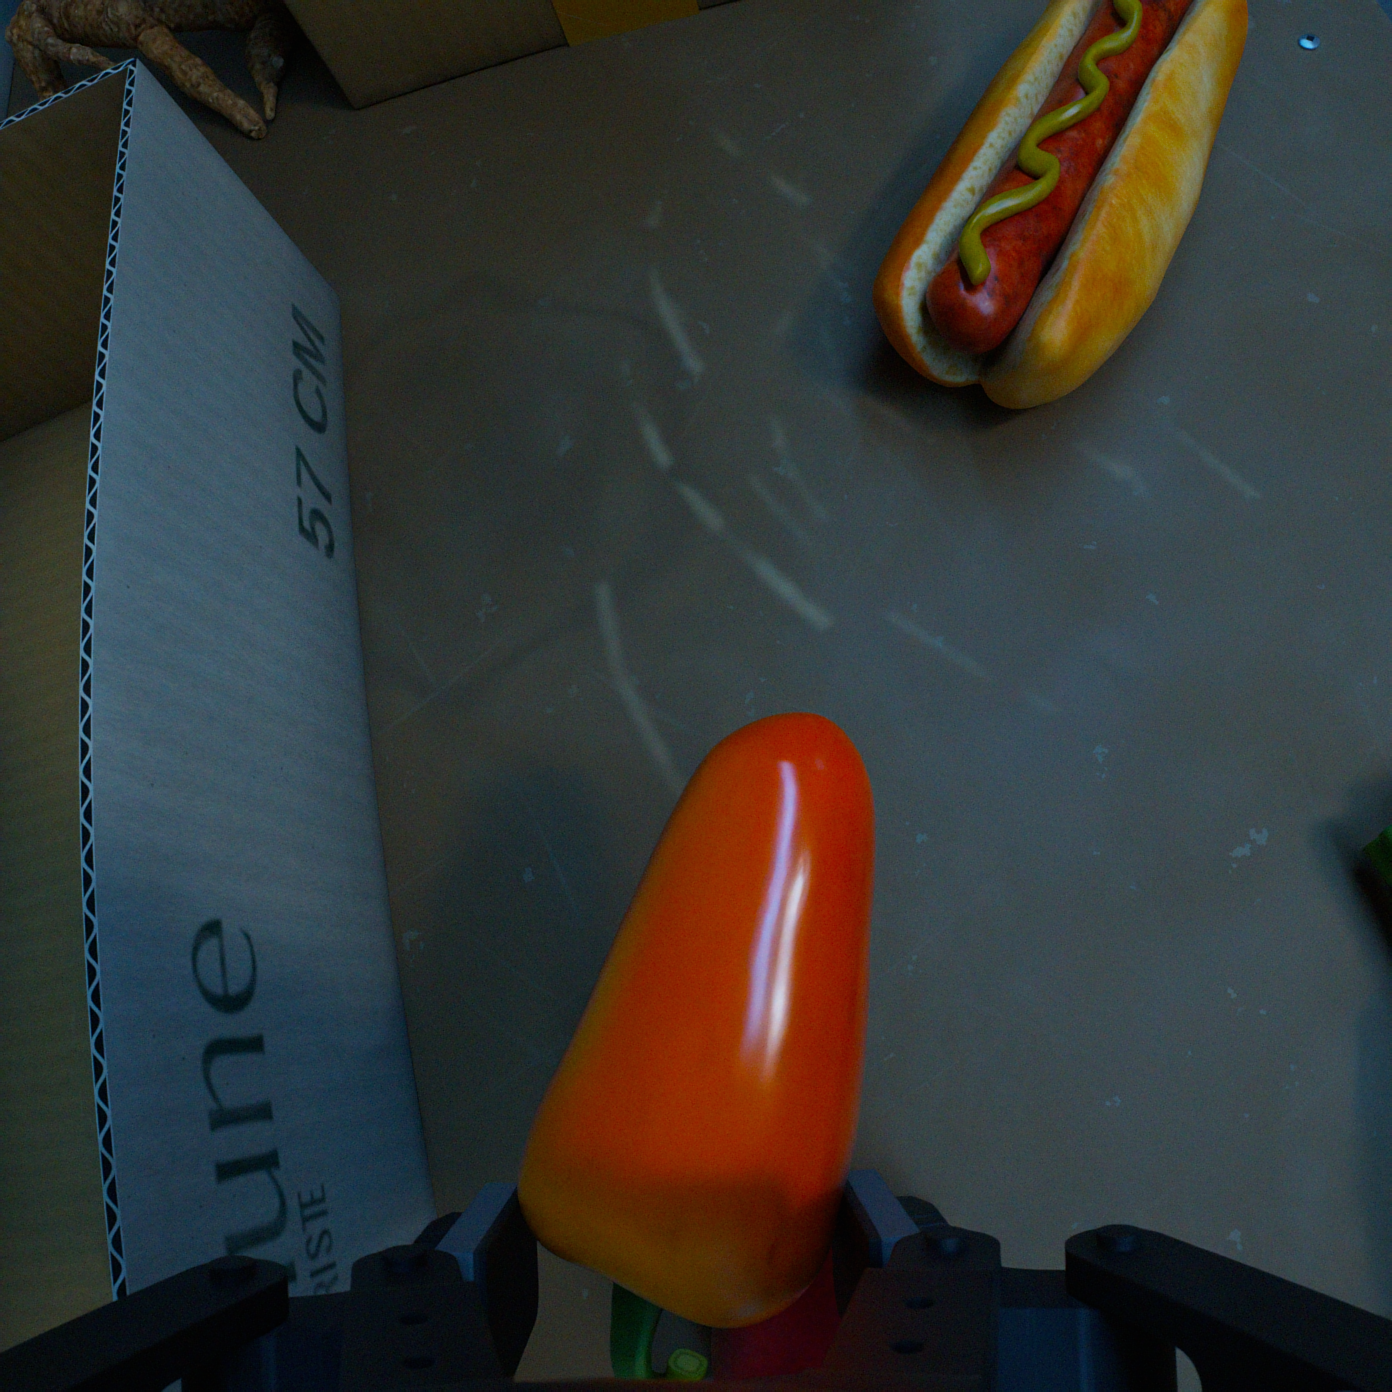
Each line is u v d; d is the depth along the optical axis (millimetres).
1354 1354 68
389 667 270
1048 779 226
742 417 268
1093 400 249
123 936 153
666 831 138
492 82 330
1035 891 220
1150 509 238
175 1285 93
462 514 278
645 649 255
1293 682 219
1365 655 217
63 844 273
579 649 259
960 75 288
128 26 331
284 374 260
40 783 281
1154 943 211
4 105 397
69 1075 252
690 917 128
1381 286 241
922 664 240
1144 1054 205
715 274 284
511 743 256
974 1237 106
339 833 233
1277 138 260
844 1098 126
